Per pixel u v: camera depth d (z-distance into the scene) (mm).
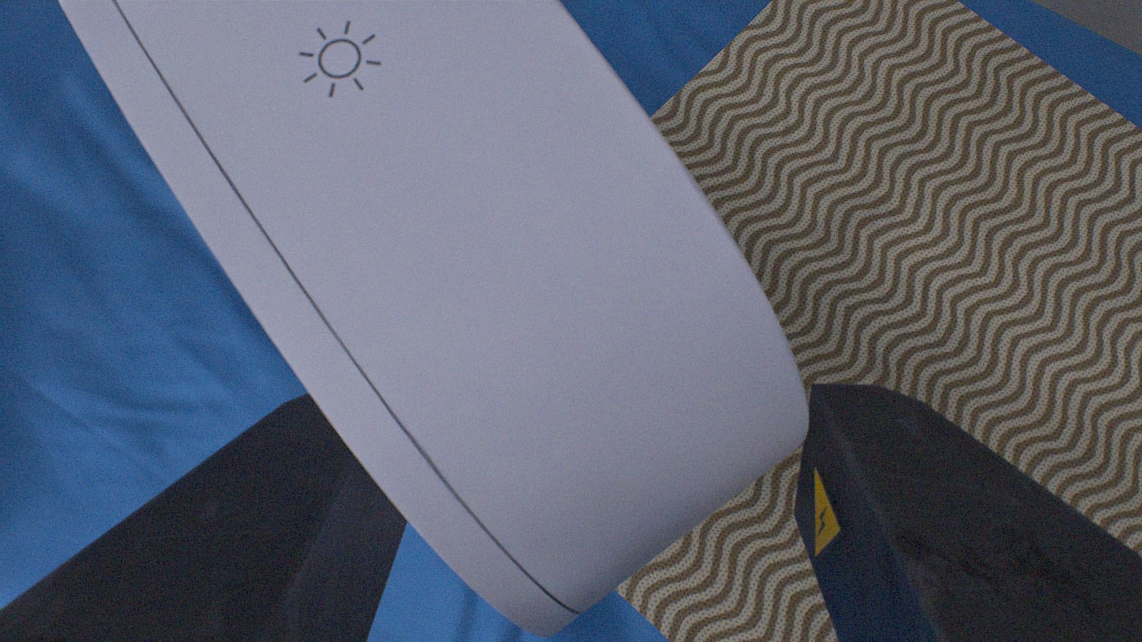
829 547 102
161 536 83
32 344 350
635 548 102
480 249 84
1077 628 70
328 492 90
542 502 89
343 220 84
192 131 86
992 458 94
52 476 335
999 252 354
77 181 370
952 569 77
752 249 355
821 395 109
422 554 325
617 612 318
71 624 72
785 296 350
